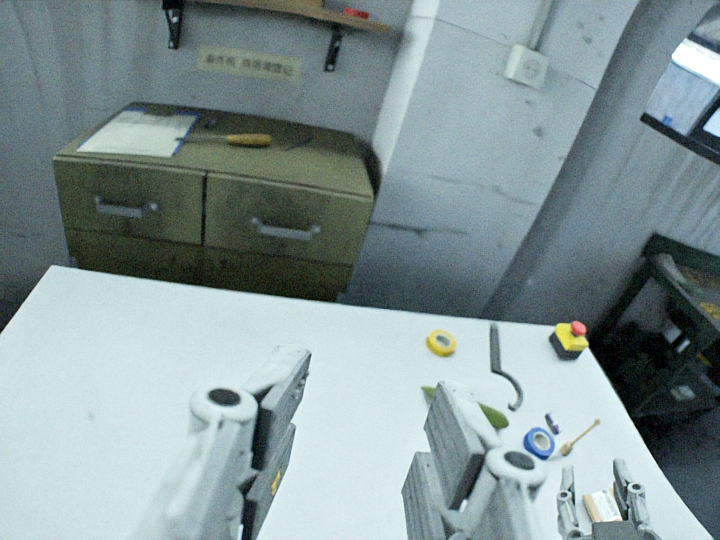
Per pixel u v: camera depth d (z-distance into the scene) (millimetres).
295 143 910
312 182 747
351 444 538
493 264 1158
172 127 819
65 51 814
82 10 762
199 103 987
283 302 748
